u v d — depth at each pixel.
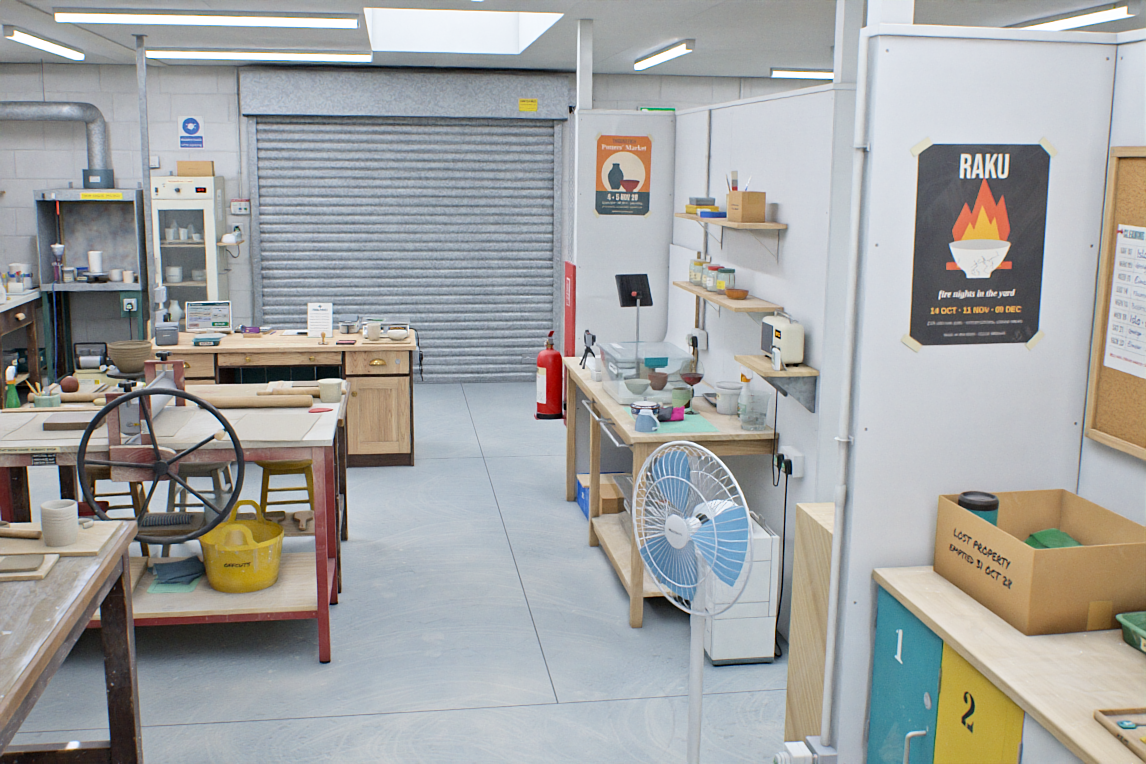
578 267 6.163
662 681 4.124
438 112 8.988
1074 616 2.119
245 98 8.749
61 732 3.687
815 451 4.134
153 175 9.080
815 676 2.699
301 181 9.210
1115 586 2.124
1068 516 2.458
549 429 8.030
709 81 9.618
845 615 2.500
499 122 9.364
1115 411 2.364
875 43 2.291
